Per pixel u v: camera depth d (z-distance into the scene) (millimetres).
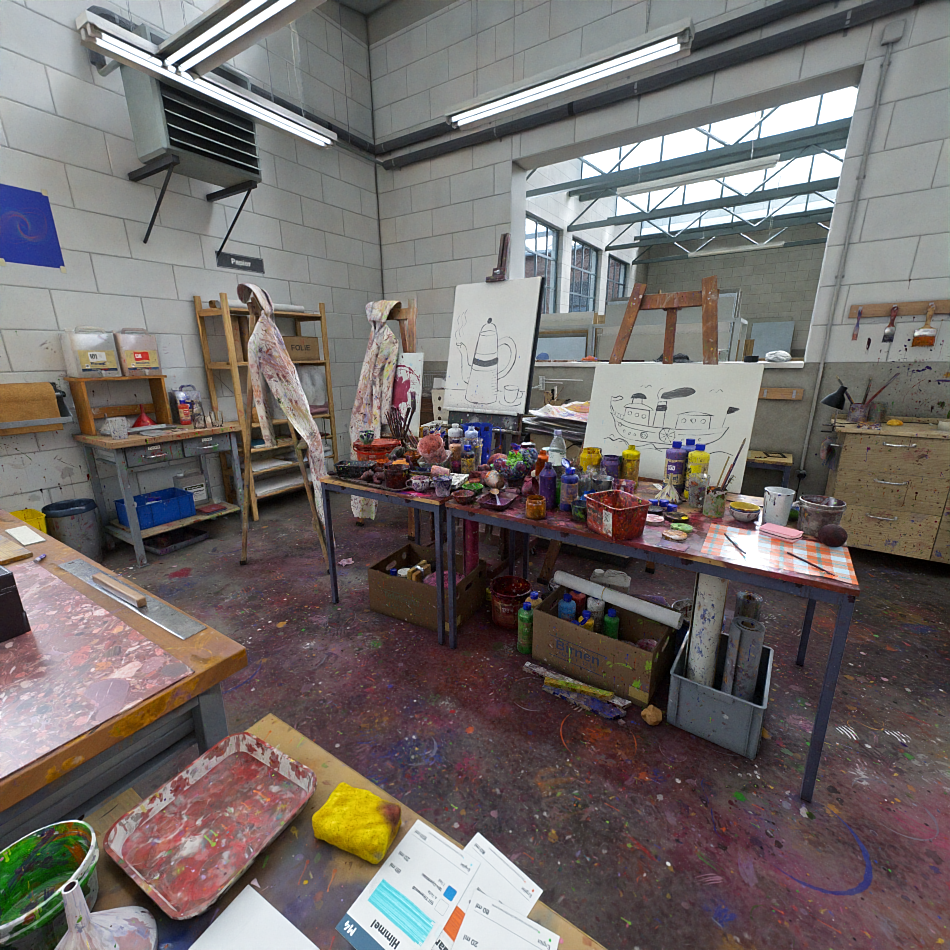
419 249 4909
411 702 1884
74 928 483
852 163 2991
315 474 2844
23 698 737
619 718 1797
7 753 639
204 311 3612
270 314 2771
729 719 1632
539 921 548
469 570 2509
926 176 2836
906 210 2909
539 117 3852
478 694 1923
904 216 2919
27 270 2882
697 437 2290
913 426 2939
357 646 2241
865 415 3105
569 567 3024
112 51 2569
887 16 2792
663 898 1224
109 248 3191
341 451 5118
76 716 698
